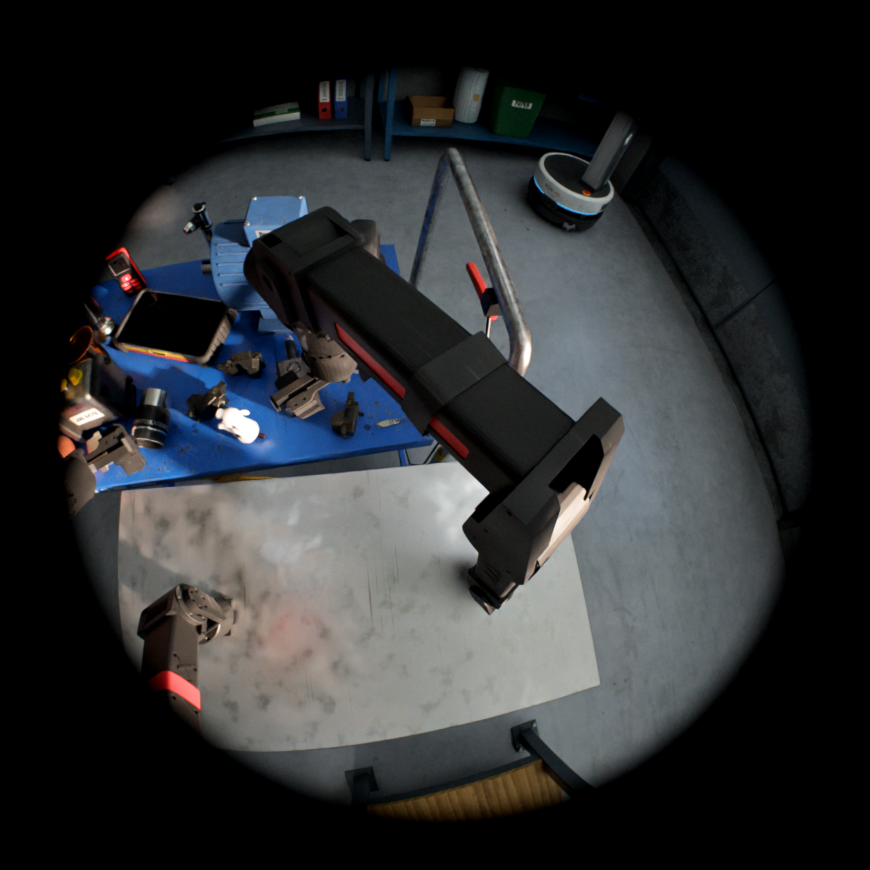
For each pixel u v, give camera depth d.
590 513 1.445
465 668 0.508
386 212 1.847
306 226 0.216
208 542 0.505
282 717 0.442
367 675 0.483
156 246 1.538
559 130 2.248
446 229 1.873
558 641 0.543
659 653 1.288
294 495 0.552
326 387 0.622
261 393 0.598
